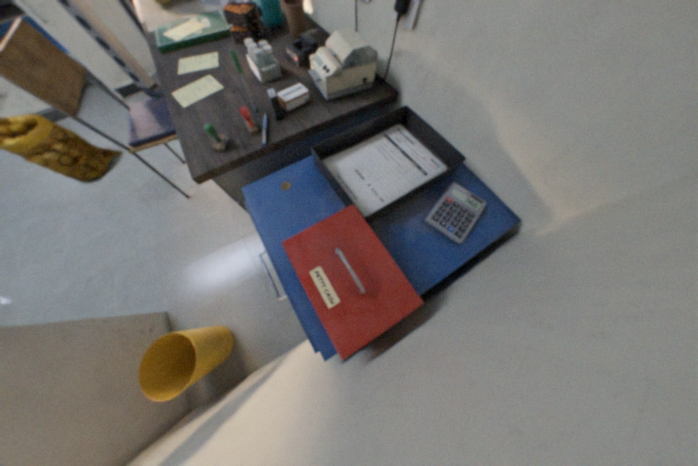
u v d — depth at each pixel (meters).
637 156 0.239
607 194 0.281
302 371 0.443
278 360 0.818
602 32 0.217
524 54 0.285
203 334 0.772
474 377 0.143
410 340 0.270
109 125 1.547
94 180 1.327
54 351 0.542
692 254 0.122
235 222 1.198
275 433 0.239
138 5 0.786
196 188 1.296
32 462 0.414
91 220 1.203
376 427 0.154
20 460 0.402
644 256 0.147
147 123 0.887
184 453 0.361
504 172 0.402
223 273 1.077
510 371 0.129
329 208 0.426
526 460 0.082
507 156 0.382
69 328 0.600
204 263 1.098
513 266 0.288
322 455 0.158
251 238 1.158
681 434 0.063
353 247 0.305
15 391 0.444
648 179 0.240
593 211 0.289
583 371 0.101
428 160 0.469
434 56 0.406
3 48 0.534
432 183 0.427
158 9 0.763
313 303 0.274
